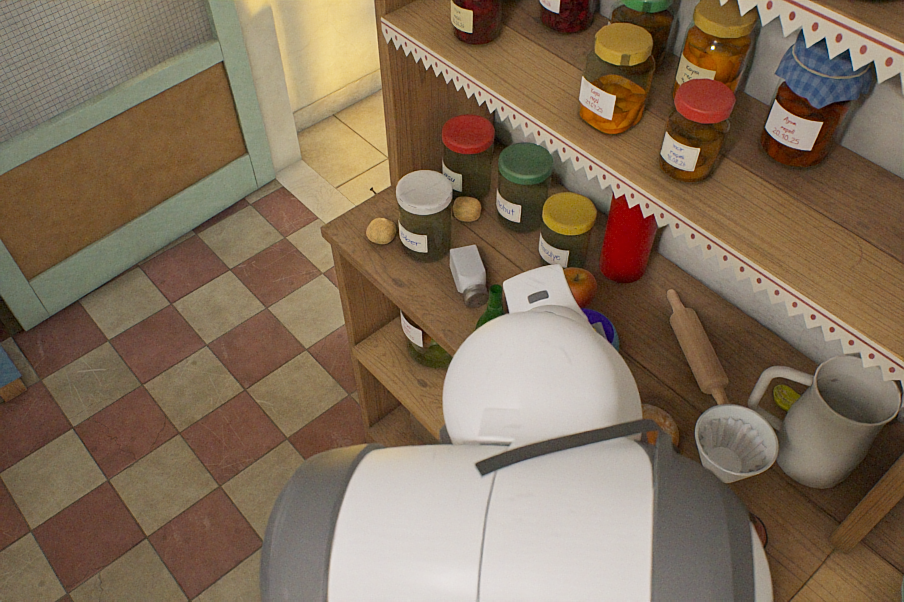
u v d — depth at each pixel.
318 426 2.093
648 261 1.364
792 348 1.248
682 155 0.923
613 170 0.976
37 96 1.941
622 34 0.952
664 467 0.333
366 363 1.659
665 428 1.103
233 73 2.305
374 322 1.684
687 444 1.146
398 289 1.332
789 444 1.078
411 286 1.336
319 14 2.596
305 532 0.334
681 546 0.299
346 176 2.689
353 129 2.842
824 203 0.935
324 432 2.082
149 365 2.221
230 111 2.387
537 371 0.389
